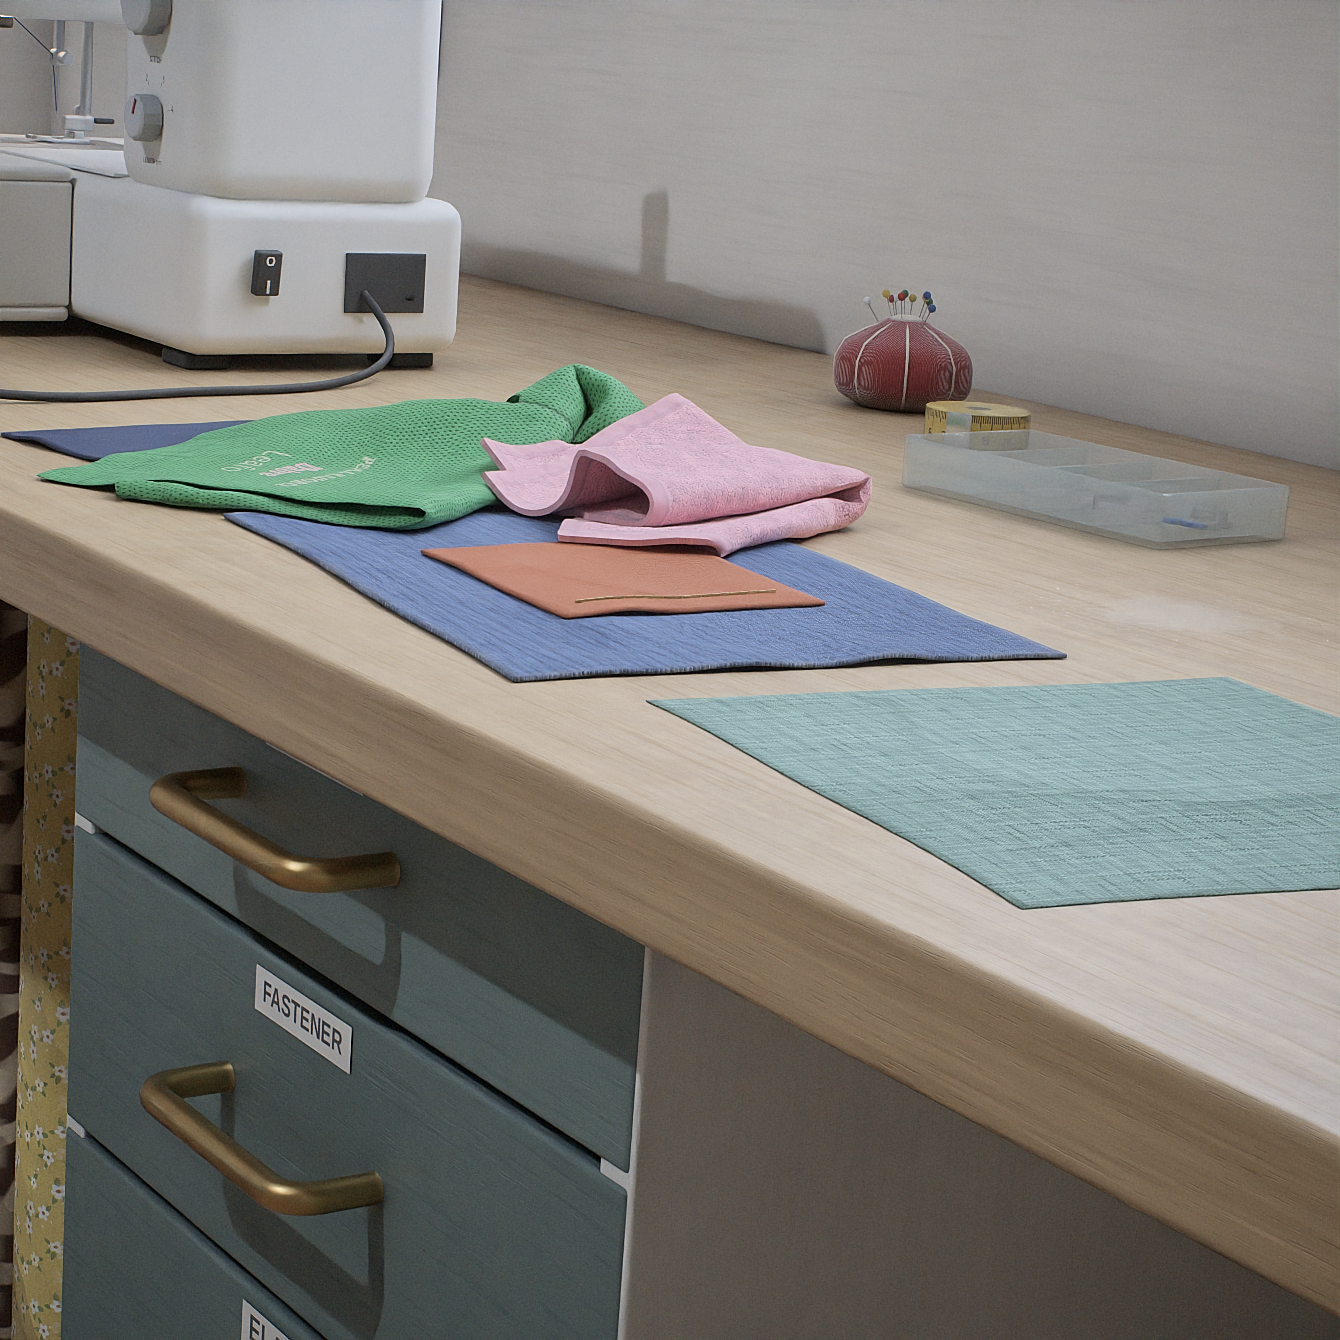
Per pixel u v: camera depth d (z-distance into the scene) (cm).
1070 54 154.7
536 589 97.9
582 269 195.0
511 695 84.4
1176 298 149.4
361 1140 97.7
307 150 146.5
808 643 93.3
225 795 102.9
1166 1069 58.3
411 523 106.8
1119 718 86.6
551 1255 88.0
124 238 150.3
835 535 113.7
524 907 88.0
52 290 155.7
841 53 170.7
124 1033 113.4
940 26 163.3
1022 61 157.8
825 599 100.7
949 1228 91.4
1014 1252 93.2
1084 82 154.0
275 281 146.3
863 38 168.9
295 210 147.0
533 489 113.7
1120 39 151.5
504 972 89.2
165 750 108.6
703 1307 86.6
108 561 99.7
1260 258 144.4
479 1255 91.6
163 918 109.7
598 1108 85.3
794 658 90.8
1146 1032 59.7
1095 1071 60.0
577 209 195.1
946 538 114.8
